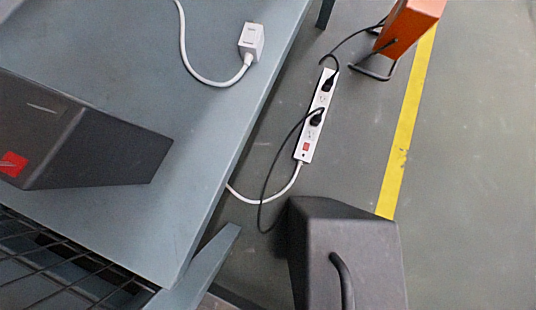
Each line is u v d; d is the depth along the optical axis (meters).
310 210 0.223
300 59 0.507
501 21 0.545
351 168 0.429
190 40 0.225
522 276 0.373
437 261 0.380
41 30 0.228
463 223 0.399
